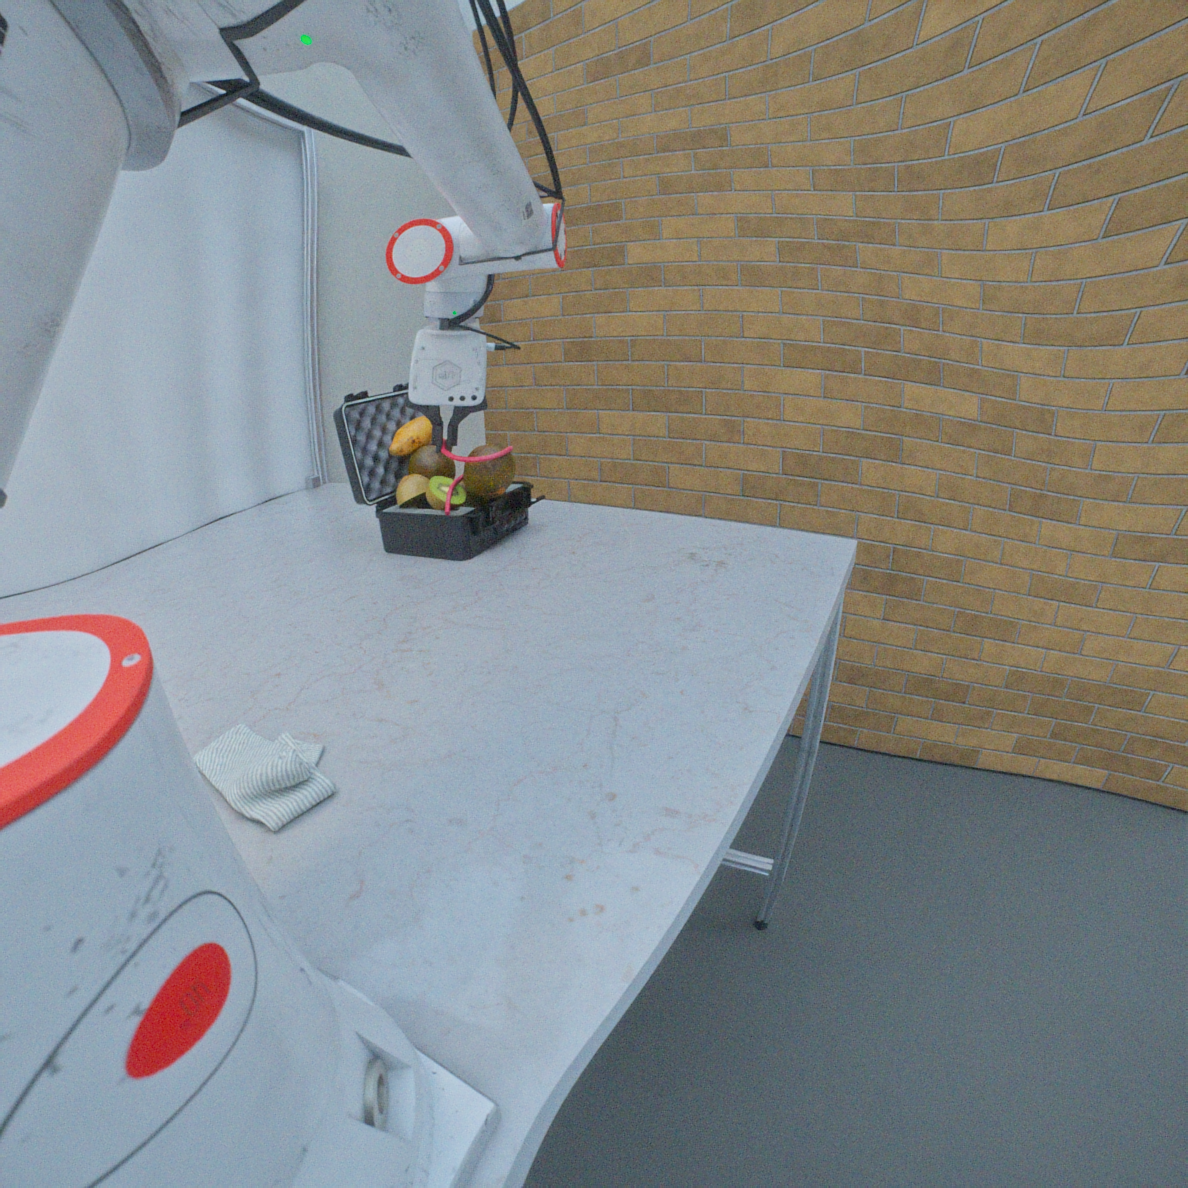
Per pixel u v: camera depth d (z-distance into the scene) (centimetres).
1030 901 109.1
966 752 158.5
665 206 146.7
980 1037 85.5
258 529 106.4
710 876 34.9
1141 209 96.7
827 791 163.1
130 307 87.0
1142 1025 88.2
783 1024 92.8
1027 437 121.5
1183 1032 88.0
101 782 7.4
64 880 6.8
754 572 75.5
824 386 147.1
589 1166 72.3
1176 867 115.4
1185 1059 85.0
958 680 153.9
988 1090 79.3
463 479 85.1
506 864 33.6
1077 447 115.0
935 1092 78.9
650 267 156.9
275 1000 11.2
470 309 69.4
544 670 55.3
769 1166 71.7
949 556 144.8
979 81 100.7
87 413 84.7
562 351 180.6
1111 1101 79.6
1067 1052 84.0
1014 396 119.8
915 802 151.5
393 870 32.6
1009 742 149.3
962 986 93.6
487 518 84.3
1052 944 99.6
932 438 136.6
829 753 179.7
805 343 145.0
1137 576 116.6
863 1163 72.1
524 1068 20.2
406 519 82.9
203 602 72.8
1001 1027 86.7
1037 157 100.3
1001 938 101.9
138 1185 8.4
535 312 179.7
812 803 159.2
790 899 127.0
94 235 20.2
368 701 50.7
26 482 78.5
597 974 25.8
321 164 117.6
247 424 119.6
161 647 59.8
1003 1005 89.9
